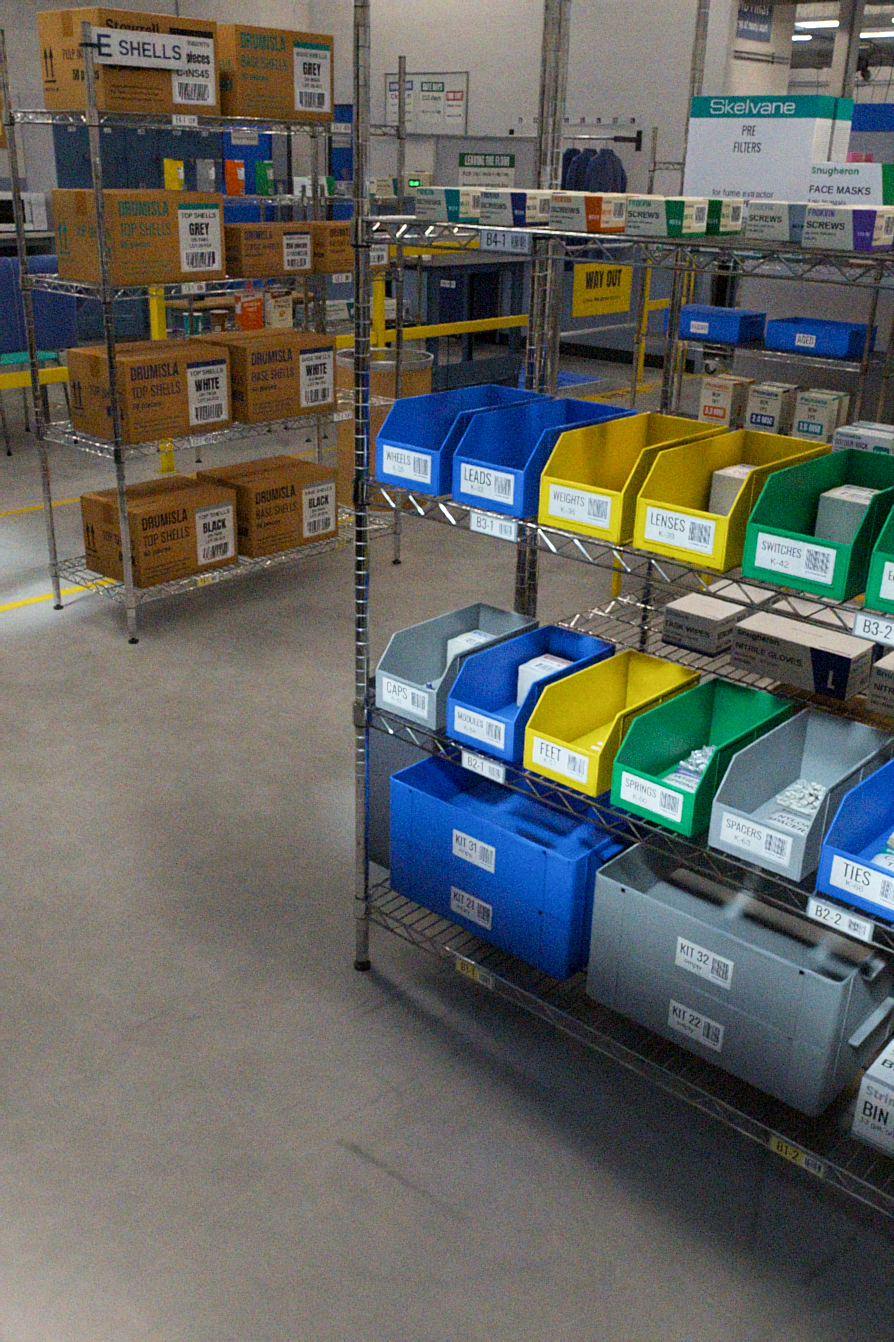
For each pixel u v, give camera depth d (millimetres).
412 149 10350
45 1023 2186
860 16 13159
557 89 2081
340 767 3128
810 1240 1788
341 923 2494
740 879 2101
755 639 2291
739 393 2406
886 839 1747
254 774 3080
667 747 1912
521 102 9504
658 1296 1693
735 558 1610
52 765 3097
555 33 2029
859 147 6241
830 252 1369
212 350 3827
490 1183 1872
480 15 9542
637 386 8553
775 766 1829
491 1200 1841
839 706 2430
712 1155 1936
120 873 2644
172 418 3779
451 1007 2256
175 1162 1894
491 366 7620
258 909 2532
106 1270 1709
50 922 2471
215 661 3755
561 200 1643
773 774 1832
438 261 7003
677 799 1742
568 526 1743
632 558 4840
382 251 4235
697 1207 1839
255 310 6237
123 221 3468
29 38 8972
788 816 1767
